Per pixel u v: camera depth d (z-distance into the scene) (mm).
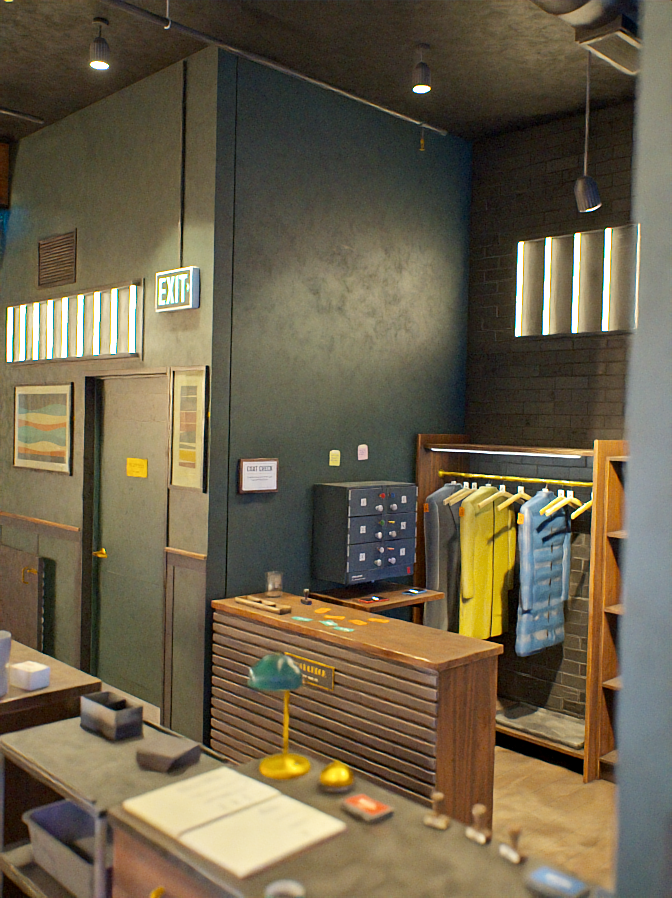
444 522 5189
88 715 2687
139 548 4827
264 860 1716
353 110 4801
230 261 4254
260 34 4066
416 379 5251
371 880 1680
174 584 4425
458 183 5463
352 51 4228
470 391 5561
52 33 4110
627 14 3015
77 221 5154
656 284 1120
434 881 1682
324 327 4707
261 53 4277
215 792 2013
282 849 1761
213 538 4243
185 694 4355
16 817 2779
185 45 4206
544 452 4638
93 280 5017
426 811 1984
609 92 4664
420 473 5228
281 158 4455
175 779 2319
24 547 5667
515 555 5317
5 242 5874
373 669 3483
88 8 3849
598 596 4429
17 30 4087
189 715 4330
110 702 2683
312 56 4297
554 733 4772
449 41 4091
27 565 5430
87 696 2735
